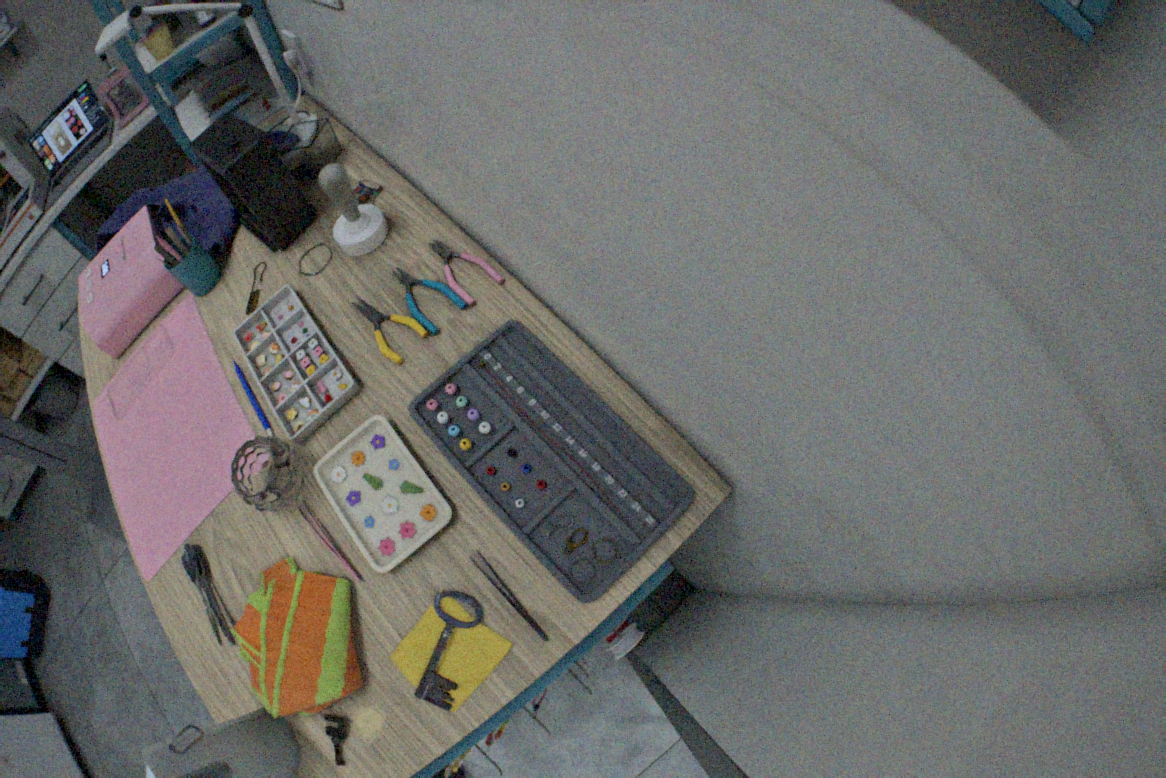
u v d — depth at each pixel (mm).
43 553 1087
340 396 517
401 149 591
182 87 873
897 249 176
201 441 514
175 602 442
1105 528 133
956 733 184
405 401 538
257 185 499
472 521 495
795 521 447
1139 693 74
